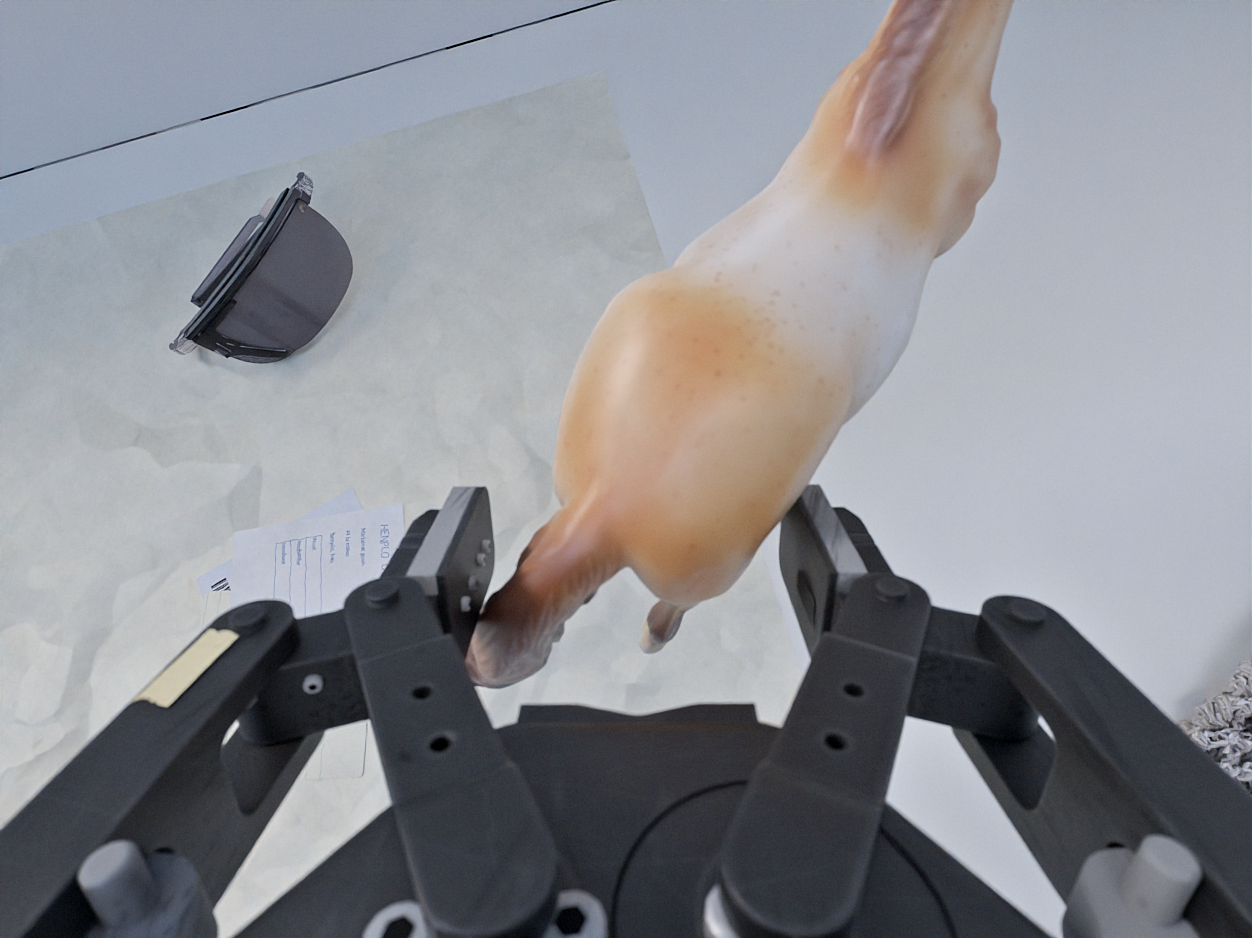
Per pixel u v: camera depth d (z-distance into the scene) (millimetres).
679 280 122
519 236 426
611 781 78
